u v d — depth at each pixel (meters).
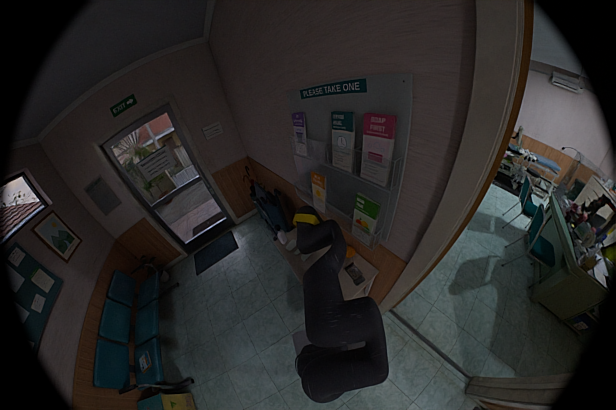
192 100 1.326
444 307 1.069
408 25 0.161
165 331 1.239
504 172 1.907
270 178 1.684
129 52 0.485
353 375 0.188
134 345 0.774
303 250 0.442
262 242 2.170
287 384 0.883
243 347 1.154
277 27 0.392
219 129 1.715
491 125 0.158
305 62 0.436
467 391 0.451
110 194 1.084
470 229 1.579
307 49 0.389
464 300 1.033
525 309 0.629
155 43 0.613
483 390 0.341
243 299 1.556
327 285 0.285
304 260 0.923
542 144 1.412
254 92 0.889
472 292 1.050
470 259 1.303
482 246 1.350
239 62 0.798
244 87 0.971
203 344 1.163
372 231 0.552
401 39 0.194
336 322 0.219
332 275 0.312
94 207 0.964
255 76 0.755
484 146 0.188
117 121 0.854
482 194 0.332
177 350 1.078
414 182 0.397
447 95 0.205
